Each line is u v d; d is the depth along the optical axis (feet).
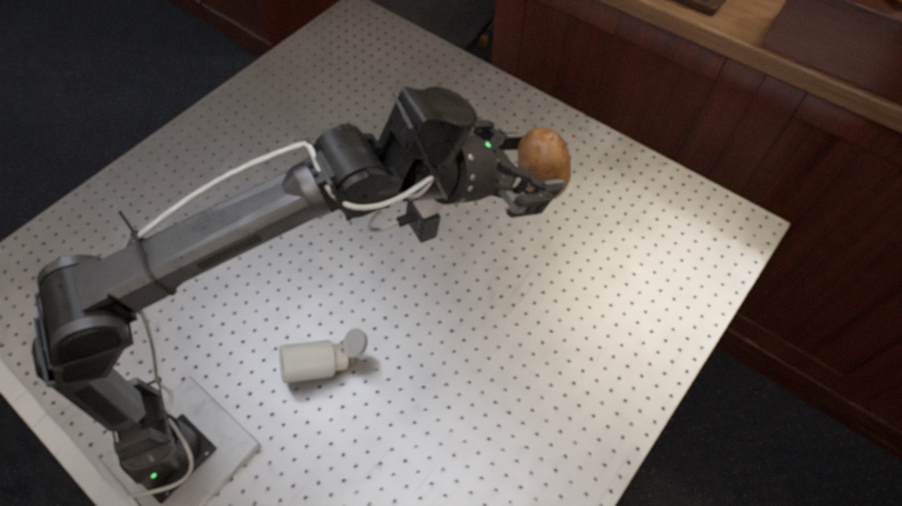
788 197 4.062
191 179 3.807
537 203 2.217
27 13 8.464
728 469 5.079
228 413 2.959
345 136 1.840
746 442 5.194
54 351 1.675
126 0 8.578
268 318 3.285
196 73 7.756
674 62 3.885
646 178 3.746
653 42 3.880
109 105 7.479
